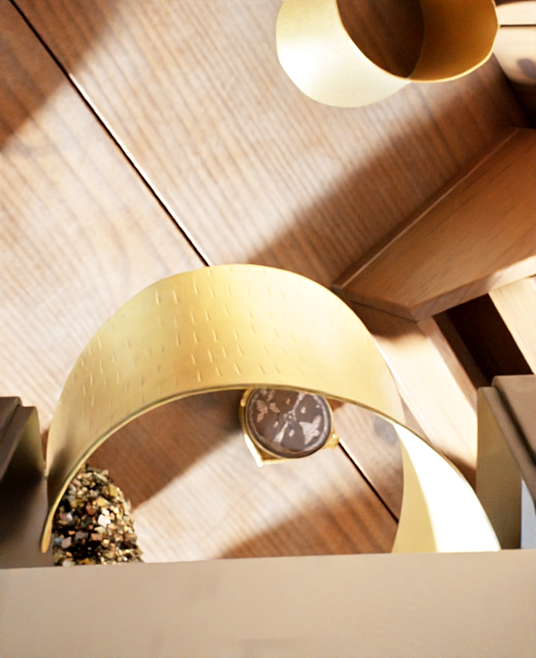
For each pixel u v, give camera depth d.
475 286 0.456
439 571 0.091
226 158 0.482
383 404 0.149
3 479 0.143
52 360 0.465
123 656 0.081
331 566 0.092
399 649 0.081
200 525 0.506
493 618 0.084
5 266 0.451
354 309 0.511
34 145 0.447
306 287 0.177
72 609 0.088
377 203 0.516
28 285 0.456
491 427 0.155
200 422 0.498
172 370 0.144
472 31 0.479
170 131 0.470
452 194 0.516
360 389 0.145
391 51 0.506
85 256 0.464
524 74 0.521
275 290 0.171
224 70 0.475
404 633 0.083
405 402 0.541
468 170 0.525
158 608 0.087
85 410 0.155
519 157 0.510
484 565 0.091
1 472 0.144
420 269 0.482
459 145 0.529
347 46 0.445
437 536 0.158
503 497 0.149
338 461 0.531
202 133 0.476
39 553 0.163
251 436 0.496
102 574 0.092
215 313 0.161
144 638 0.083
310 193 0.501
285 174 0.495
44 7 0.440
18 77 0.440
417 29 0.510
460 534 0.148
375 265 0.504
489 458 0.157
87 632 0.085
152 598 0.088
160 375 0.144
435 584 0.089
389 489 0.546
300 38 0.469
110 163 0.461
